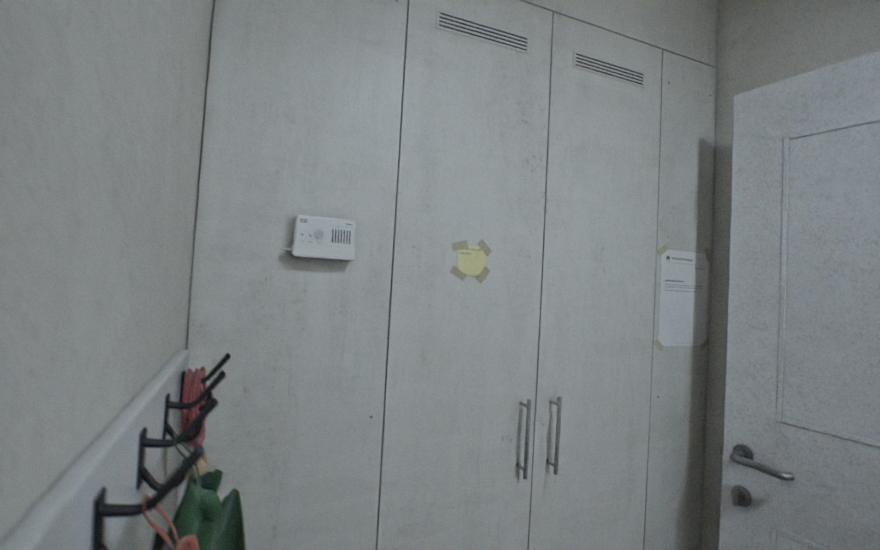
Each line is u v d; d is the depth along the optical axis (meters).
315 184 0.982
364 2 1.029
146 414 0.480
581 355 1.252
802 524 1.054
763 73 1.344
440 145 1.097
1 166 0.212
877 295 0.965
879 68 0.981
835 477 1.006
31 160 0.240
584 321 1.258
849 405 0.994
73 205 0.300
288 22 0.964
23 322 0.244
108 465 0.353
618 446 1.300
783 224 1.134
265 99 0.945
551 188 1.221
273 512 0.940
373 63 1.035
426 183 1.082
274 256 0.948
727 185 1.431
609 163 1.300
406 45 1.068
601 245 1.285
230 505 0.482
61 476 0.303
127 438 0.407
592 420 1.265
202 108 0.879
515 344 1.171
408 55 1.068
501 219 1.160
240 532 0.490
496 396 1.148
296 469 0.959
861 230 0.996
